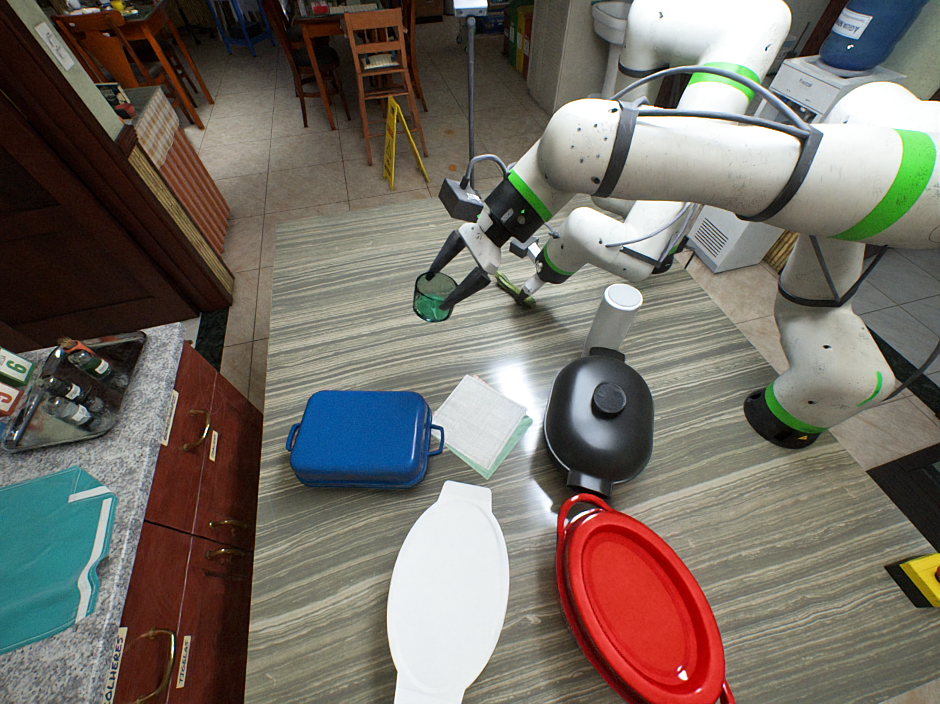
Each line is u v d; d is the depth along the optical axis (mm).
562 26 2927
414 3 2978
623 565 611
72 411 732
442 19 5332
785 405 793
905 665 624
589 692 611
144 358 860
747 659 632
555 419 747
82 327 1916
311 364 1001
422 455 768
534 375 970
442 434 819
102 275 1754
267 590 701
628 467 691
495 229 622
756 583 695
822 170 409
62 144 1370
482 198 1447
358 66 2578
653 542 605
